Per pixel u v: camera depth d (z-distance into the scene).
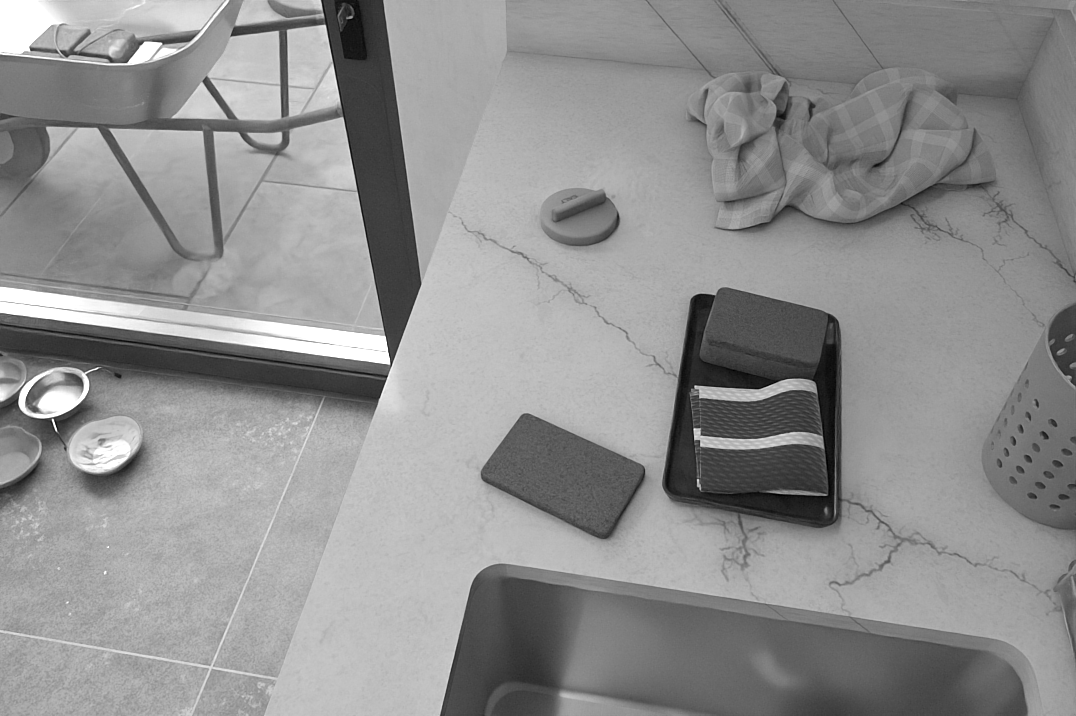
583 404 0.725
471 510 0.659
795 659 0.673
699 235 0.862
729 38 1.022
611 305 0.799
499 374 0.746
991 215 0.885
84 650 1.534
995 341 0.774
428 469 0.683
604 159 0.941
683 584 0.621
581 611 0.674
